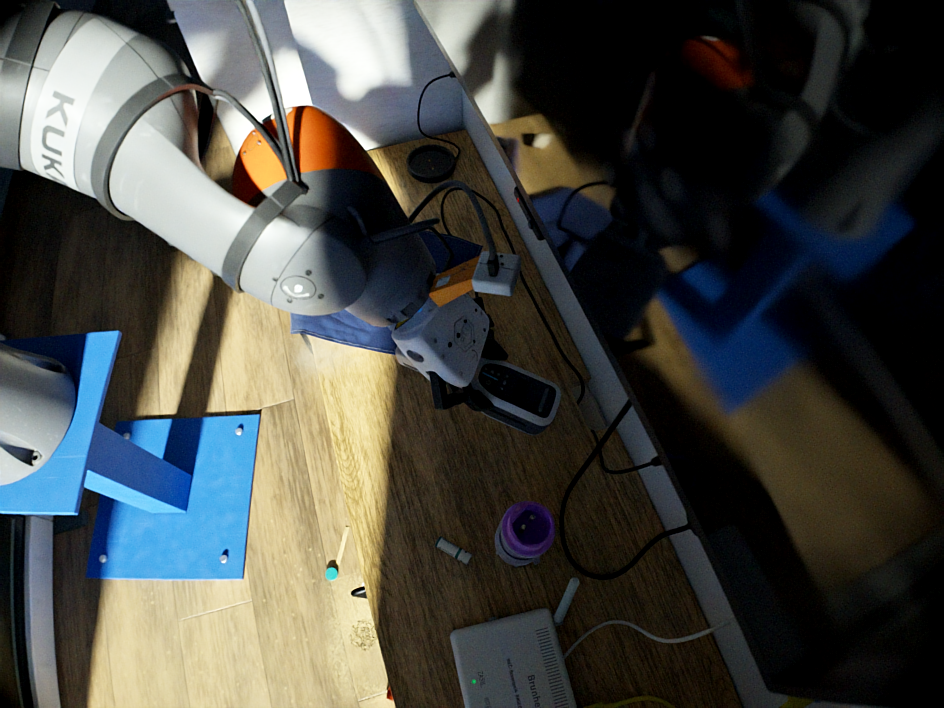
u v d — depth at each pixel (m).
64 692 1.042
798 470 0.230
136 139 0.315
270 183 0.366
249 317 1.541
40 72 0.282
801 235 0.192
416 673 0.570
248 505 1.259
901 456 0.170
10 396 0.670
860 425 0.187
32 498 0.708
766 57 0.180
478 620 0.598
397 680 0.567
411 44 0.846
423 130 1.015
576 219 0.394
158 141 0.318
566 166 0.383
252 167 0.376
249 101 1.396
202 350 1.488
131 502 1.132
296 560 1.208
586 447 0.699
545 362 0.762
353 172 0.381
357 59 0.839
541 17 0.345
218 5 1.141
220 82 1.317
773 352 0.227
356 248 0.373
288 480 1.302
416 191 0.933
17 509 0.699
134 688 1.060
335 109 0.911
